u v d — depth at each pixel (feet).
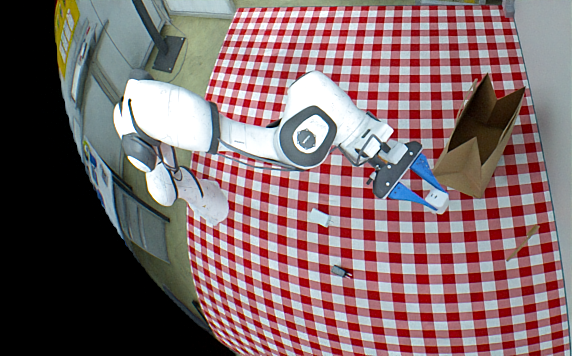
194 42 6.902
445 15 4.734
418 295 2.156
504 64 4.216
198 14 7.241
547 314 1.997
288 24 4.380
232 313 1.184
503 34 4.564
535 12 3.817
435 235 2.672
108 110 3.281
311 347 1.293
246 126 1.664
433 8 4.813
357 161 1.706
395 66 4.072
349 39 4.301
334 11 4.630
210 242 1.907
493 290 2.247
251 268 1.900
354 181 2.988
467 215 2.854
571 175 2.610
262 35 4.186
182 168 1.929
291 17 4.478
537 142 3.481
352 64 4.029
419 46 4.320
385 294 2.114
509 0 4.783
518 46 4.435
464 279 2.334
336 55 4.099
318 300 1.880
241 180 2.676
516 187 3.097
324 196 2.804
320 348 1.328
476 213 2.875
